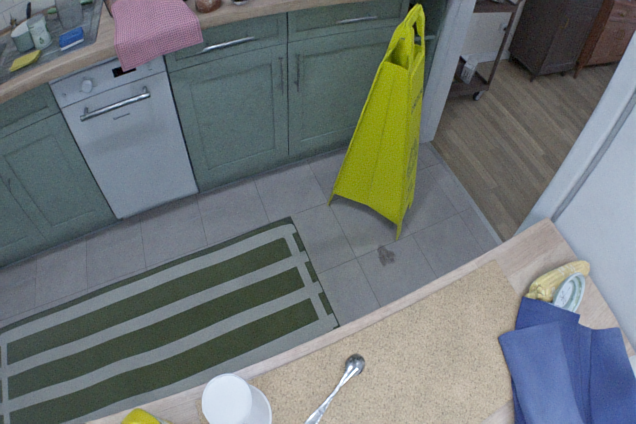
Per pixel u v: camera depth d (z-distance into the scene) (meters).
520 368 0.483
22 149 1.131
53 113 1.106
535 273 0.613
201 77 1.317
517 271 0.614
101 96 1.161
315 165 2.000
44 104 1.070
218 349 1.403
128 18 1.047
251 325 1.470
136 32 1.049
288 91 1.551
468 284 0.593
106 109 1.150
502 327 0.548
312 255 1.679
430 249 1.722
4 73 0.977
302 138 1.809
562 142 2.282
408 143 1.370
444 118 2.307
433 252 1.712
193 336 1.425
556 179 0.664
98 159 1.338
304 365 0.510
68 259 1.587
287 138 1.754
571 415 0.449
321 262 1.660
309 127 1.774
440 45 1.692
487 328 0.547
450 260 1.690
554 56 2.495
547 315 0.527
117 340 1.383
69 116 1.144
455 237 1.767
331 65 1.553
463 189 1.951
